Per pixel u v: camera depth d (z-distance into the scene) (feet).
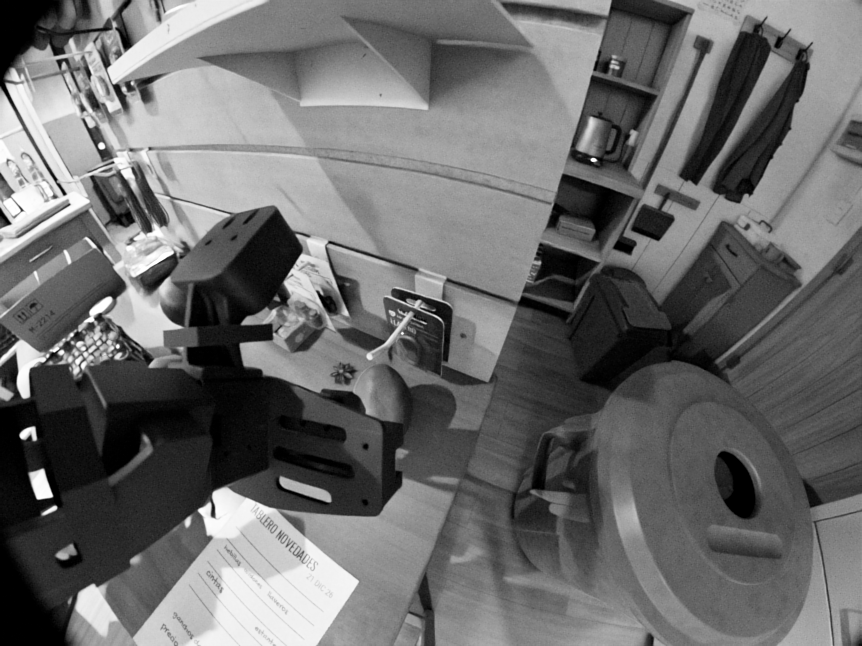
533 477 1.614
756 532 0.809
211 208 1.095
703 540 0.824
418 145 0.530
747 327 3.633
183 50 0.201
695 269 4.678
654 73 2.985
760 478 1.008
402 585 0.583
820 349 2.200
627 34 2.764
